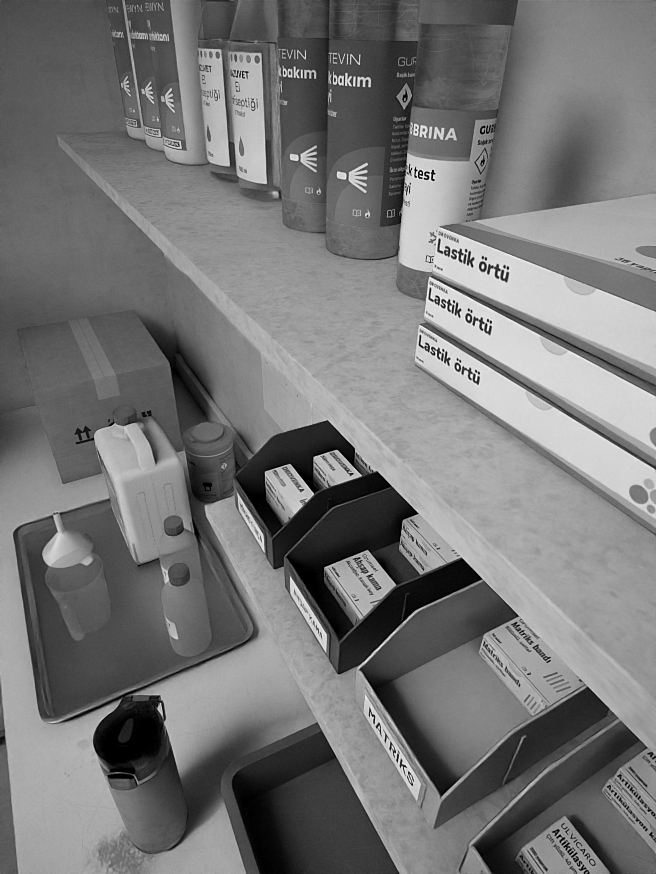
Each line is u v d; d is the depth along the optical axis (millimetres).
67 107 1359
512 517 211
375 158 404
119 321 1540
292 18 421
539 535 203
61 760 865
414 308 370
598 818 397
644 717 158
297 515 552
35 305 1550
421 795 389
